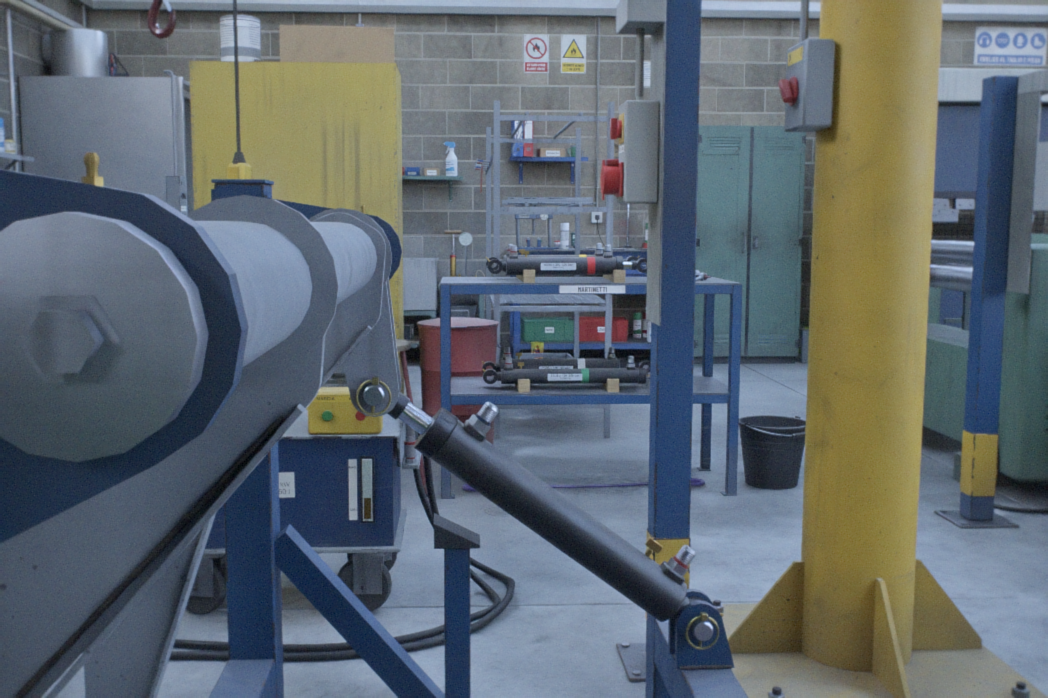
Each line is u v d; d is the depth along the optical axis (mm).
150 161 7165
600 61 8652
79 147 7129
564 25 8600
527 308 5441
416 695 1867
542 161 8721
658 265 2511
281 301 650
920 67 2431
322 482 2964
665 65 2442
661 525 2611
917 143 2452
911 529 2587
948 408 4984
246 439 803
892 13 2407
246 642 1824
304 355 790
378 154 4794
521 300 5642
